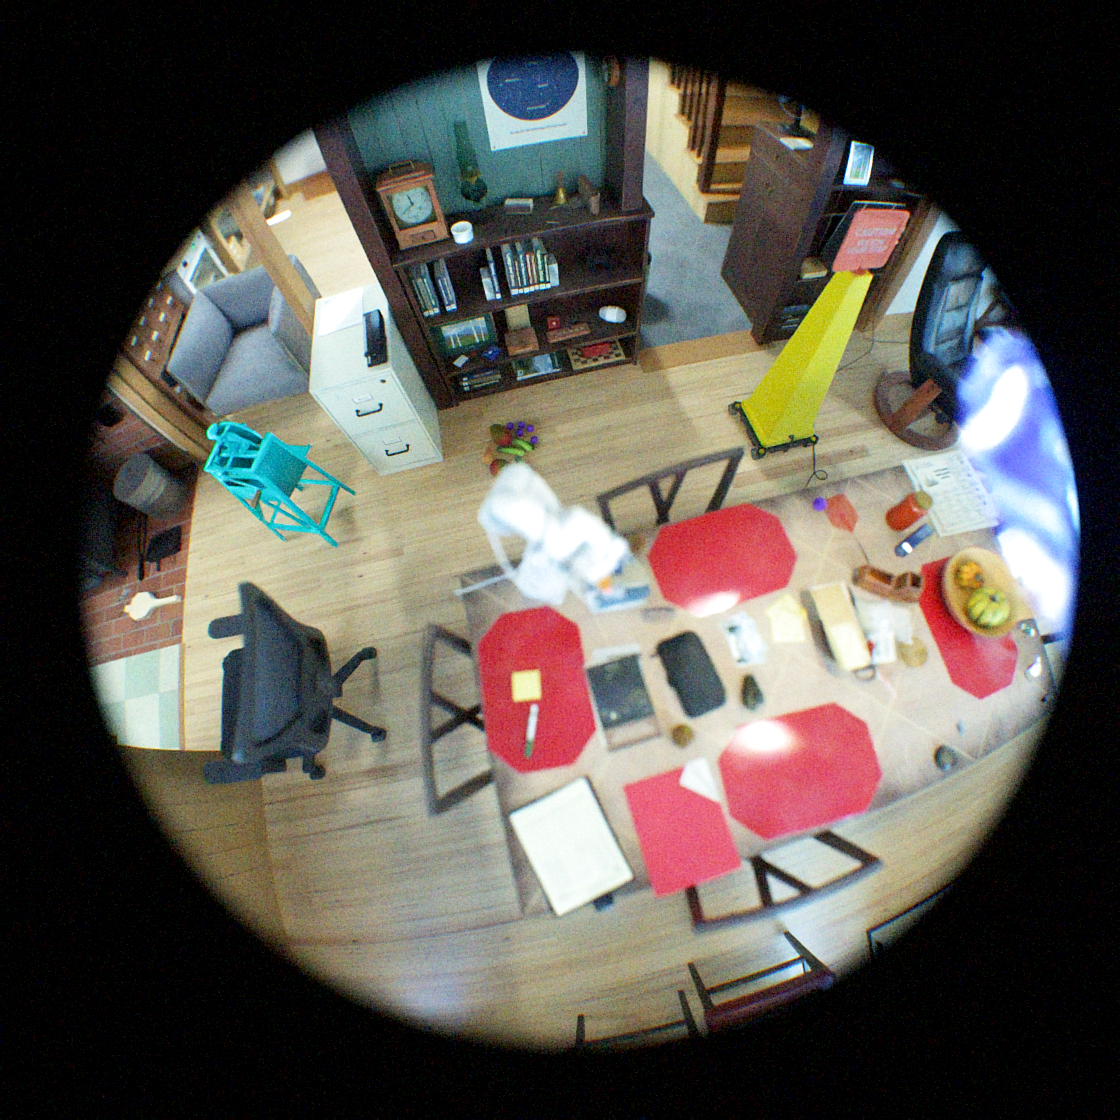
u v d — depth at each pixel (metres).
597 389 2.600
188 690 2.038
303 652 1.410
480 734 1.926
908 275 2.274
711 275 2.947
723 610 1.326
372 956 1.589
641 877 1.076
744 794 1.136
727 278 2.873
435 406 2.587
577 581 1.381
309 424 2.619
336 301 1.982
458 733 1.931
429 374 2.320
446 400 2.528
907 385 2.537
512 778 1.182
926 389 2.032
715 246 3.073
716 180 3.090
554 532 0.929
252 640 1.091
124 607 2.228
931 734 1.157
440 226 1.692
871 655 1.181
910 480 1.461
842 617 1.222
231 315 2.254
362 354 1.835
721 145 3.027
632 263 2.138
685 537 1.417
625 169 1.603
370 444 2.186
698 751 1.185
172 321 2.222
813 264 2.207
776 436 2.235
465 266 2.064
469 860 1.737
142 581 2.282
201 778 1.522
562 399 2.584
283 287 1.765
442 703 1.222
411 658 2.064
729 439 2.431
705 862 1.075
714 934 1.588
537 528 0.917
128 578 2.295
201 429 2.460
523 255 1.879
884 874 1.616
